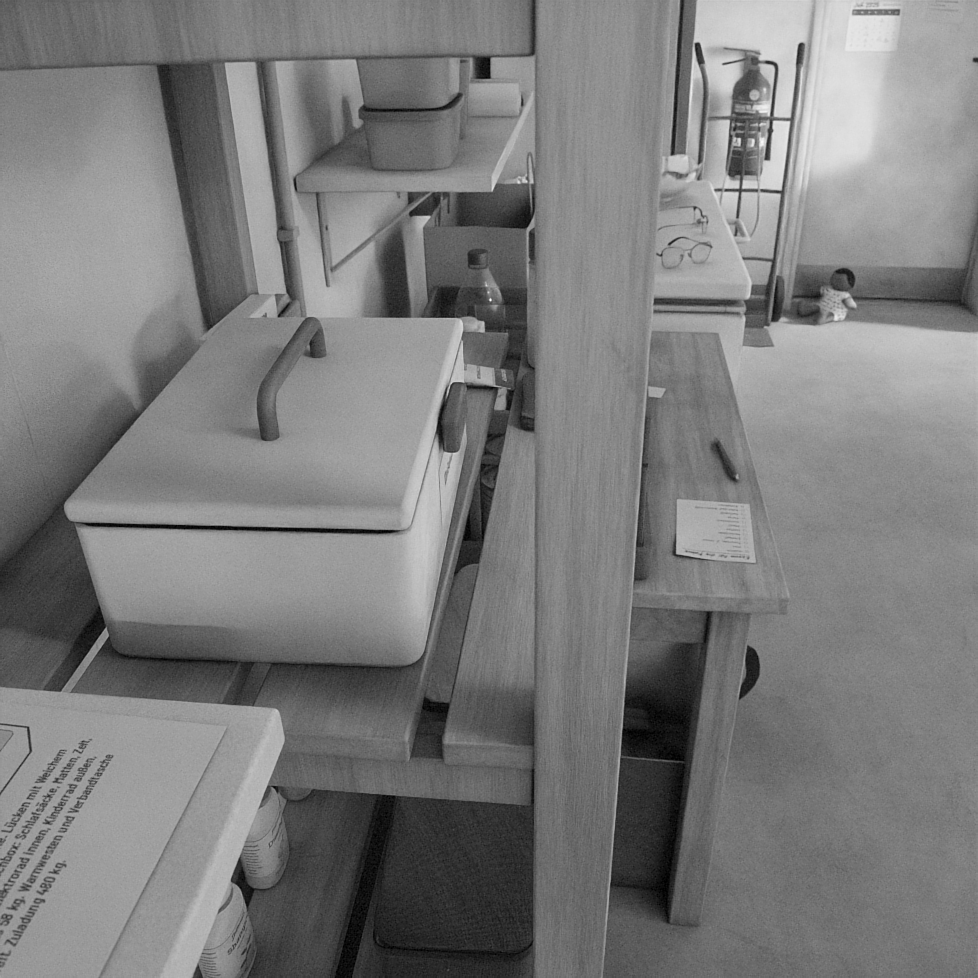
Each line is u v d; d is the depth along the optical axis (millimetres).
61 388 642
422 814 693
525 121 2671
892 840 1728
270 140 1019
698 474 1425
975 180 3924
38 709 371
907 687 2079
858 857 1698
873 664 2148
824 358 3677
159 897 297
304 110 1145
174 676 475
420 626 469
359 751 443
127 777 339
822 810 1794
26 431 603
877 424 3182
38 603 530
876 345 3782
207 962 645
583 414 335
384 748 440
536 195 297
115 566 453
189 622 468
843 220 4077
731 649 1260
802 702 2050
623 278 307
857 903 1616
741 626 1238
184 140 784
